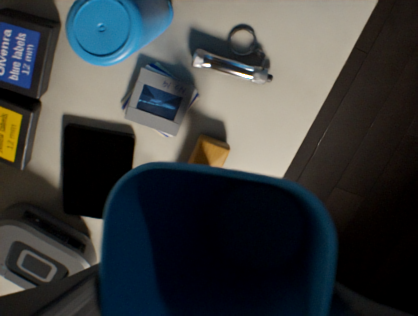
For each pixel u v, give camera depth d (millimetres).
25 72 278
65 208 357
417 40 1182
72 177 344
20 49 269
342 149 1306
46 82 298
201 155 347
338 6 327
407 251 1589
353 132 1286
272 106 358
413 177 1416
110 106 330
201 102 344
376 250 1547
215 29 319
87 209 362
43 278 360
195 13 310
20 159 309
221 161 353
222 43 325
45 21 274
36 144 330
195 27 315
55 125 327
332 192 1376
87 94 321
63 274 356
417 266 1649
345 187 1377
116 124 338
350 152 1317
